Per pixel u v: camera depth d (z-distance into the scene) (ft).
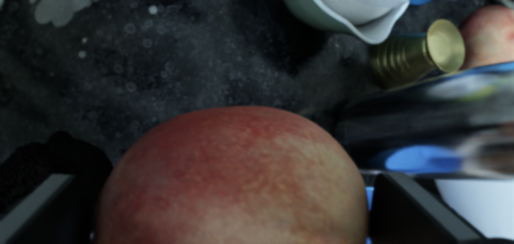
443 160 0.655
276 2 1.014
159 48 0.893
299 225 0.246
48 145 0.653
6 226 0.203
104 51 0.846
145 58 0.879
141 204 0.250
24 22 0.785
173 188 0.247
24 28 0.784
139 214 0.247
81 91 0.821
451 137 0.616
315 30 1.050
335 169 0.282
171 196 0.245
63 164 0.557
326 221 0.256
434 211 0.240
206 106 0.923
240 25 0.971
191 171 0.252
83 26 0.832
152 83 0.881
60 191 0.254
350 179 0.290
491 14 1.037
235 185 0.246
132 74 0.865
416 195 0.265
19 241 0.194
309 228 0.248
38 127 0.781
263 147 0.268
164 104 0.887
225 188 0.244
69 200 0.269
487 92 0.558
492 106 0.542
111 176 0.298
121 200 0.260
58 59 0.807
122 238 0.246
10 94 0.764
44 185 0.262
